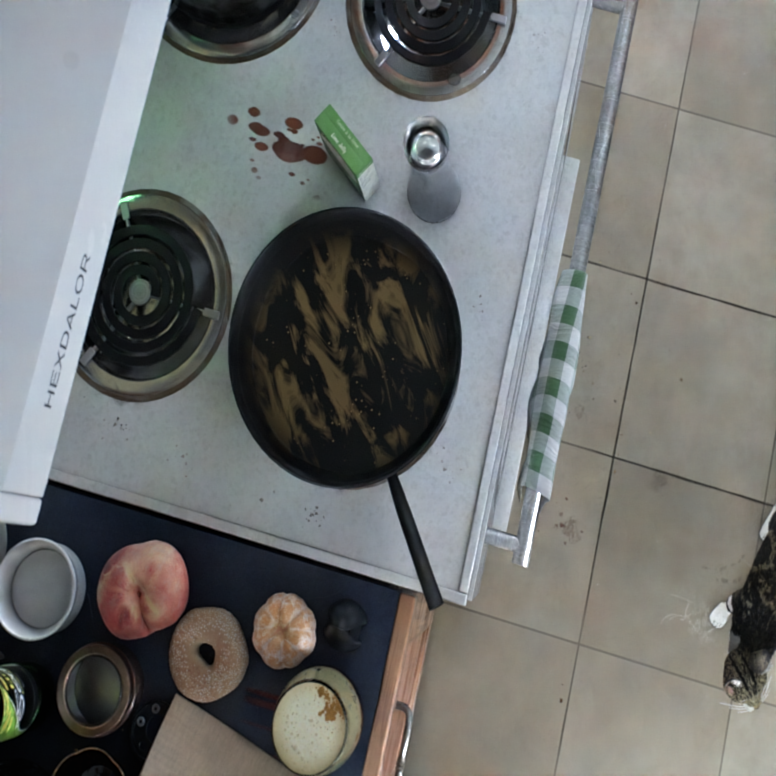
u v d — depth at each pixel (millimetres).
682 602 2136
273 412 1249
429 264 1246
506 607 2136
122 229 1284
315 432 1246
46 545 1212
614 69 1474
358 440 1244
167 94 1319
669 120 2264
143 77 571
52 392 538
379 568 1240
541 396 1421
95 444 1264
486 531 1396
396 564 1244
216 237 1295
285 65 1323
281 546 1244
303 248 1269
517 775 2095
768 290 2216
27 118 513
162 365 1291
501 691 2116
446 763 2099
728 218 2236
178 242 1314
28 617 1218
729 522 2155
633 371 2196
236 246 1294
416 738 2105
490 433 1261
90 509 1254
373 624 1235
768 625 1896
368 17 1341
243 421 1266
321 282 1269
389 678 1228
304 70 1322
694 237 2231
